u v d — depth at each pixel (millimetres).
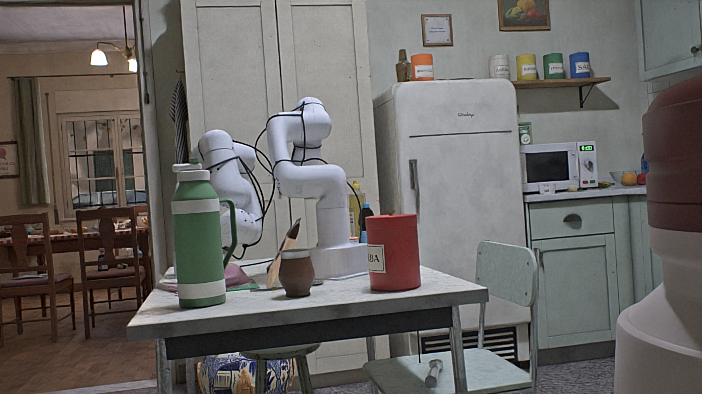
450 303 1292
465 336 3175
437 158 3062
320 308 1240
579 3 3931
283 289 1474
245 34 3102
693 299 68
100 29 7048
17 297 5116
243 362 2593
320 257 1585
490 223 3115
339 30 3192
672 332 67
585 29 3939
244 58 3101
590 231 3306
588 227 3304
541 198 3220
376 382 1750
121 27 7027
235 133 3092
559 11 3905
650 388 67
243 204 1608
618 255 3340
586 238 3302
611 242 3330
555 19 3899
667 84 3841
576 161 3437
